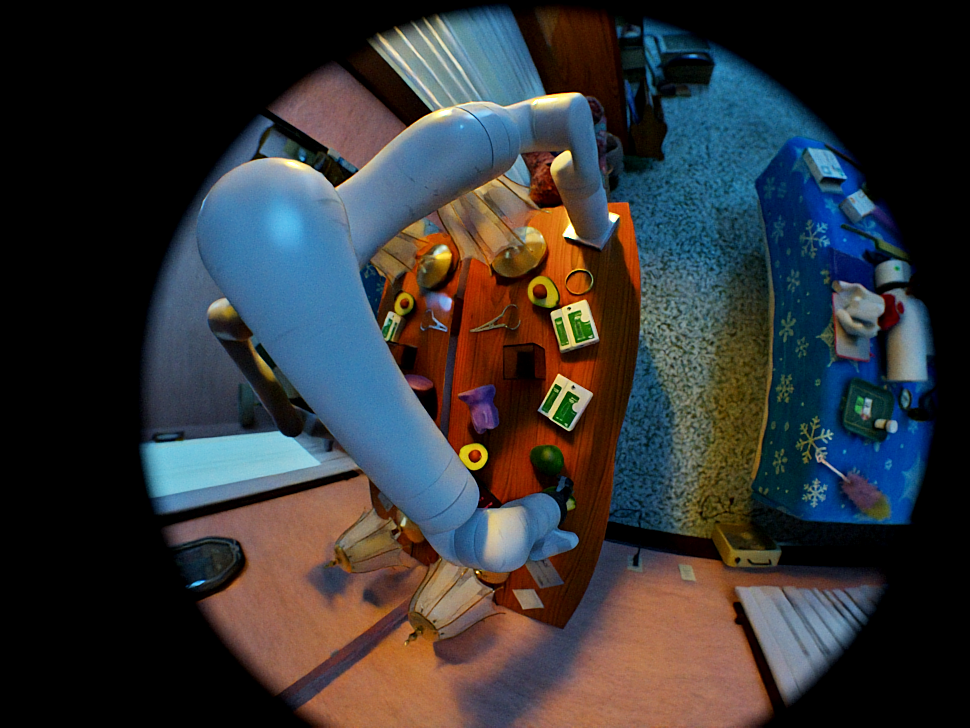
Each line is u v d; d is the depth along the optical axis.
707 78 0.784
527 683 0.394
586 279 0.534
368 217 0.144
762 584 0.677
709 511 1.097
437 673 0.381
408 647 0.434
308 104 0.151
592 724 0.282
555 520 0.347
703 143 0.972
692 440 1.146
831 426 0.436
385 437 0.132
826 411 0.453
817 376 0.492
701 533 1.105
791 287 0.610
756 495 0.748
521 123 0.214
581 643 0.533
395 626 0.489
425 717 0.259
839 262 0.370
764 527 0.963
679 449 1.167
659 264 1.172
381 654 0.386
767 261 0.781
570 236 0.526
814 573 0.635
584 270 0.528
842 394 0.415
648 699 0.331
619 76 0.586
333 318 0.098
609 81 0.625
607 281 0.516
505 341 0.613
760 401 0.995
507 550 0.197
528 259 0.548
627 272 0.498
